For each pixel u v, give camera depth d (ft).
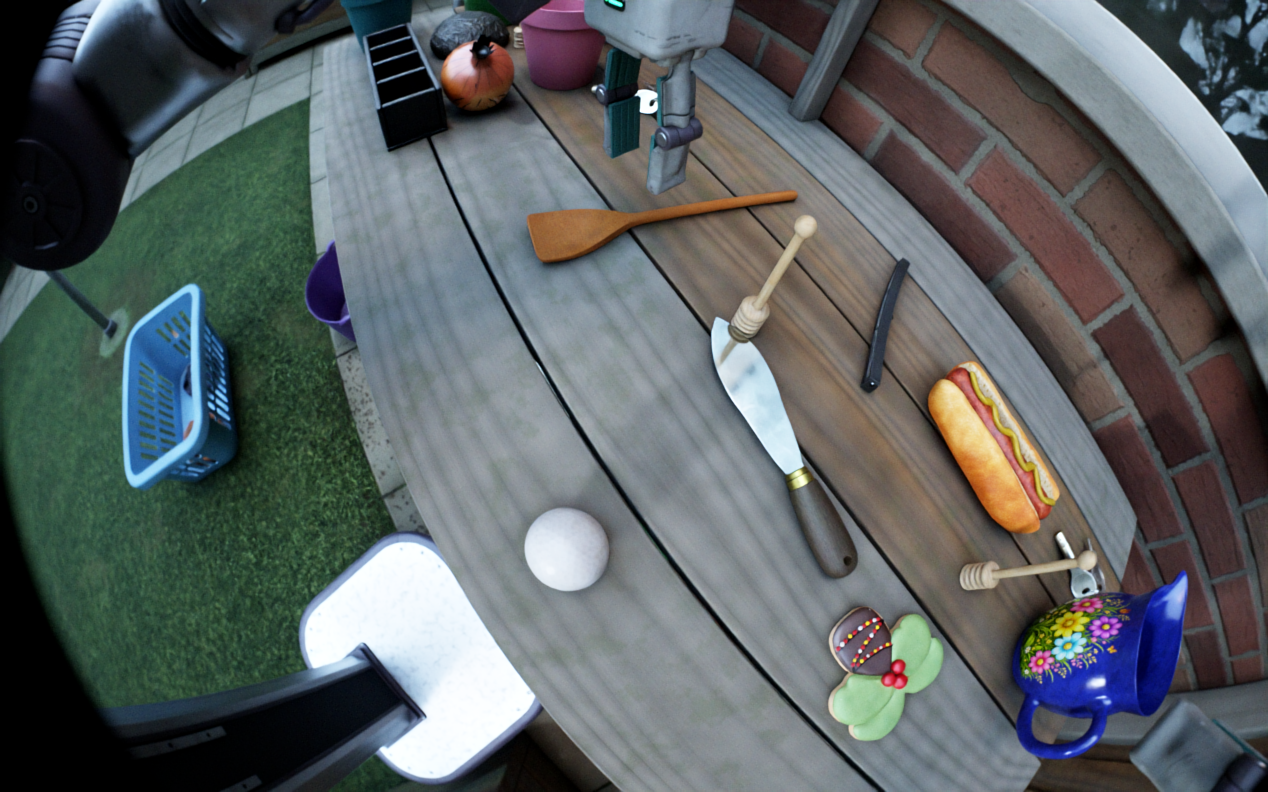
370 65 0.982
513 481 0.713
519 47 1.448
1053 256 1.165
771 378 0.928
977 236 1.389
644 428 0.832
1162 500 0.982
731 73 1.692
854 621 0.693
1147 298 0.910
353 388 3.068
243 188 3.581
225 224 3.267
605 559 0.605
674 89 0.678
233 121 4.052
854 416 0.965
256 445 2.467
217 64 0.219
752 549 0.759
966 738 0.590
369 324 0.769
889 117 1.451
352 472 2.736
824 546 0.741
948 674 0.679
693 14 0.543
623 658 0.602
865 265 1.241
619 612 0.645
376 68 1.004
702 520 0.767
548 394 0.814
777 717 0.591
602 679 0.573
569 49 1.178
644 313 0.963
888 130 1.484
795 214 1.272
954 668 0.688
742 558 0.746
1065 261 1.133
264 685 0.709
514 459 0.734
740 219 1.196
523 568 0.641
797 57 1.622
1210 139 0.634
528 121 1.211
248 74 4.595
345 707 1.021
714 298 1.032
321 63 5.243
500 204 1.017
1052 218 1.115
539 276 0.941
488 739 1.528
